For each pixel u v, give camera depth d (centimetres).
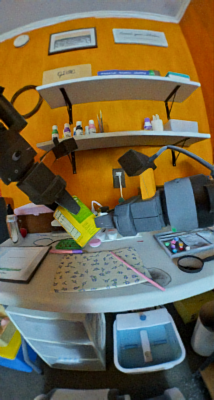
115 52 64.4
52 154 27.3
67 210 27.7
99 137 54.9
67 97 61.2
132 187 80.8
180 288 22.6
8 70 61.8
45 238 52.7
